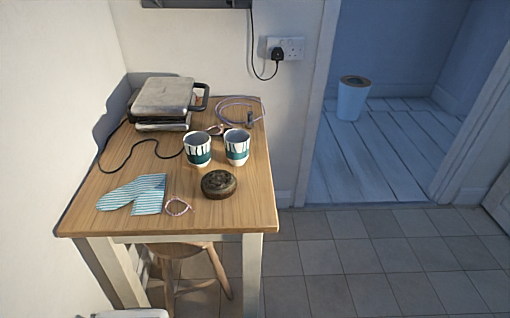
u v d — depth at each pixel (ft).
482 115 4.725
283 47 3.728
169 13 3.533
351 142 7.495
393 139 7.624
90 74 2.994
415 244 5.106
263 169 2.949
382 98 9.436
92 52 3.042
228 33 3.704
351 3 7.786
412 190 6.154
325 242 5.118
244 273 3.040
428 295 4.401
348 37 8.334
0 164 1.848
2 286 1.849
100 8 3.236
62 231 2.336
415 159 6.977
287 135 4.717
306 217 5.552
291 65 3.996
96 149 3.095
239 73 4.038
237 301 4.300
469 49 7.974
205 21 3.605
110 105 3.451
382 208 5.750
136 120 3.474
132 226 2.377
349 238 5.189
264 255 4.904
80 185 2.773
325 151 7.185
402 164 6.825
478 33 7.668
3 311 1.854
